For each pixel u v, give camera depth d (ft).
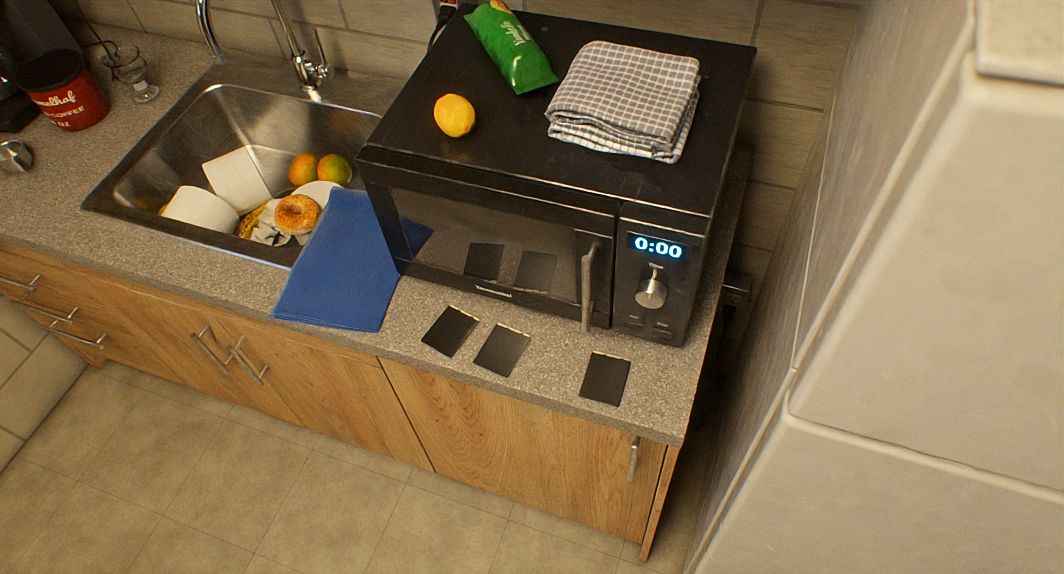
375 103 4.808
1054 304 1.587
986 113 1.278
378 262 3.965
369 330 3.698
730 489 3.655
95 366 7.173
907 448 2.361
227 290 3.948
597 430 3.857
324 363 4.568
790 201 4.593
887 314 1.811
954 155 1.370
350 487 6.282
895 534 2.875
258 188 4.806
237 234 4.811
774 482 2.883
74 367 7.098
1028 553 2.596
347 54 4.953
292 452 6.522
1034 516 2.367
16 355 6.460
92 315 5.646
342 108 4.816
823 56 3.693
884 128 1.933
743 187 4.122
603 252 3.051
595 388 3.407
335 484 6.308
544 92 3.312
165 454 6.601
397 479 6.295
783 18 3.603
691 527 5.861
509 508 6.068
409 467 6.354
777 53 3.774
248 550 6.013
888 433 2.271
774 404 2.801
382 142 3.189
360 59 4.948
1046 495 2.253
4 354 6.346
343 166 4.987
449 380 4.033
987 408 1.981
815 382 2.185
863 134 2.258
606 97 2.921
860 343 1.947
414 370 4.101
